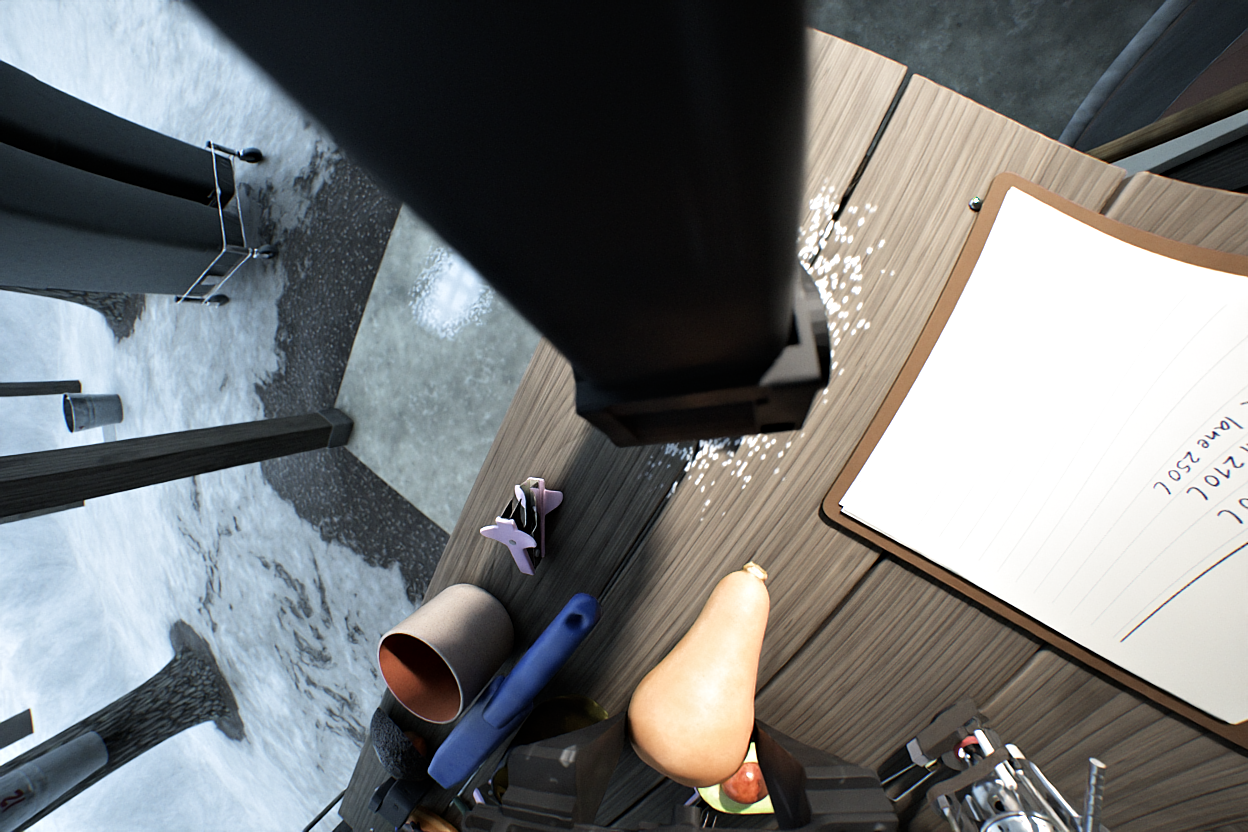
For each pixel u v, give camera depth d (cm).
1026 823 14.6
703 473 26.4
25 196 81.1
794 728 26.2
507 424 30.9
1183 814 18.3
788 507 24.8
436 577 35.5
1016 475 19.4
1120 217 16.2
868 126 20.3
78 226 90.5
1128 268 16.0
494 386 123.3
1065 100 65.3
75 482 69.8
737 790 23.1
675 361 9.0
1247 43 44.8
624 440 13.6
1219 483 15.8
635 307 6.9
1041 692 20.0
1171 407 16.1
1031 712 20.3
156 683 218.6
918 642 22.8
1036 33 65.3
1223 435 15.5
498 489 31.9
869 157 21.8
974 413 20.0
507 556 32.5
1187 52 51.7
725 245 5.4
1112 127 56.8
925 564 22.0
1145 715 18.2
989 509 20.2
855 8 76.7
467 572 34.2
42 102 87.4
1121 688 18.5
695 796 29.1
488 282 6.3
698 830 10.8
